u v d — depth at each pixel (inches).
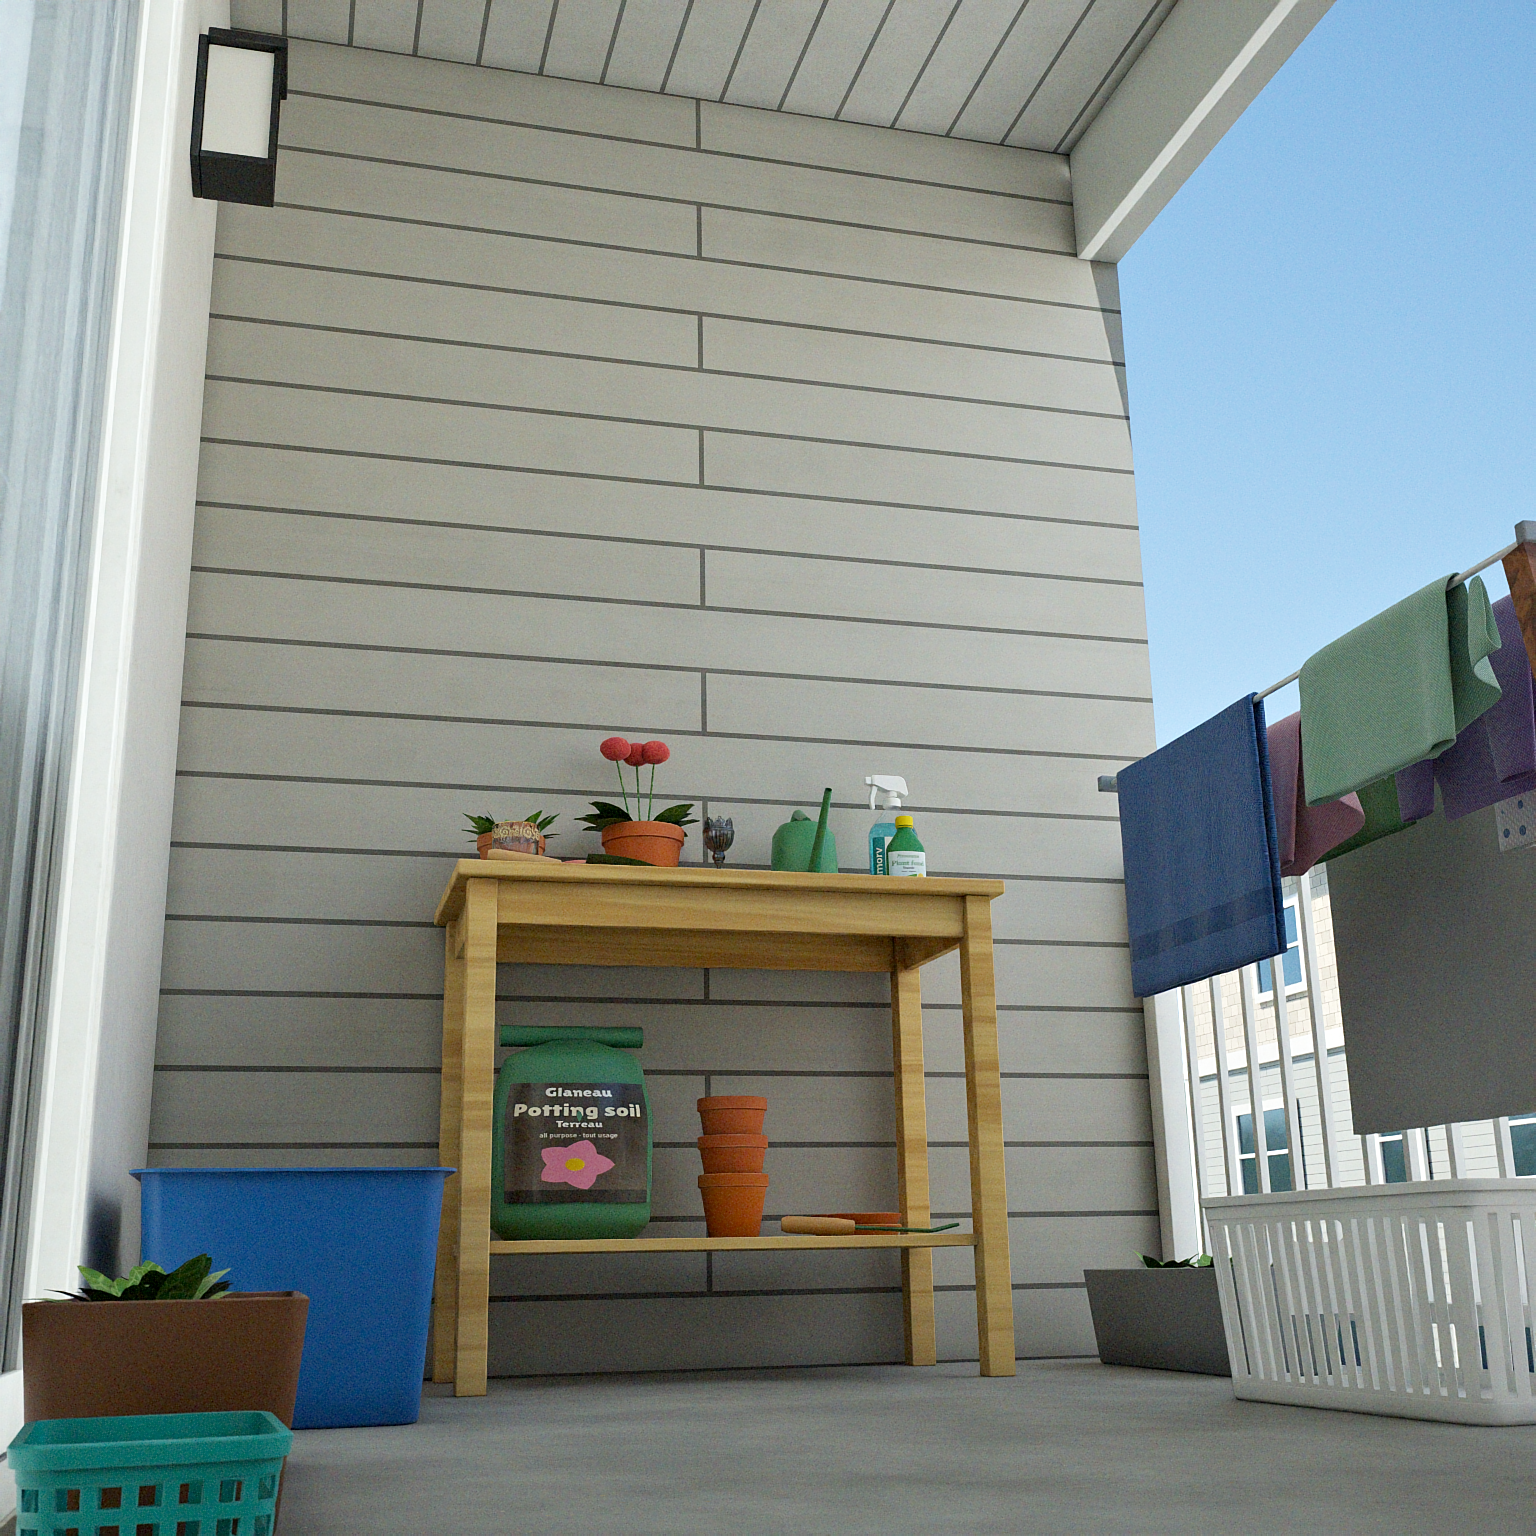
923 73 148.27
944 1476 59.35
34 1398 46.73
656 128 148.91
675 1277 124.17
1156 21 142.61
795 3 139.75
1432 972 97.61
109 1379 47.15
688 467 141.25
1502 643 79.05
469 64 145.87
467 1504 54.63
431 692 130.85
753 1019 130.58
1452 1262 74.14
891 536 144.36
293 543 131.14
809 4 139.89
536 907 111.53
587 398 140.56
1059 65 147.62
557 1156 112.57
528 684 132.96
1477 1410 72.73
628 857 124.16
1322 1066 115.82
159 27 94.97
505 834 116.41
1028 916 138.53
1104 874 141.22
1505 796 80.25
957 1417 82.03
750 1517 50.53
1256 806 91.22
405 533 133.61
